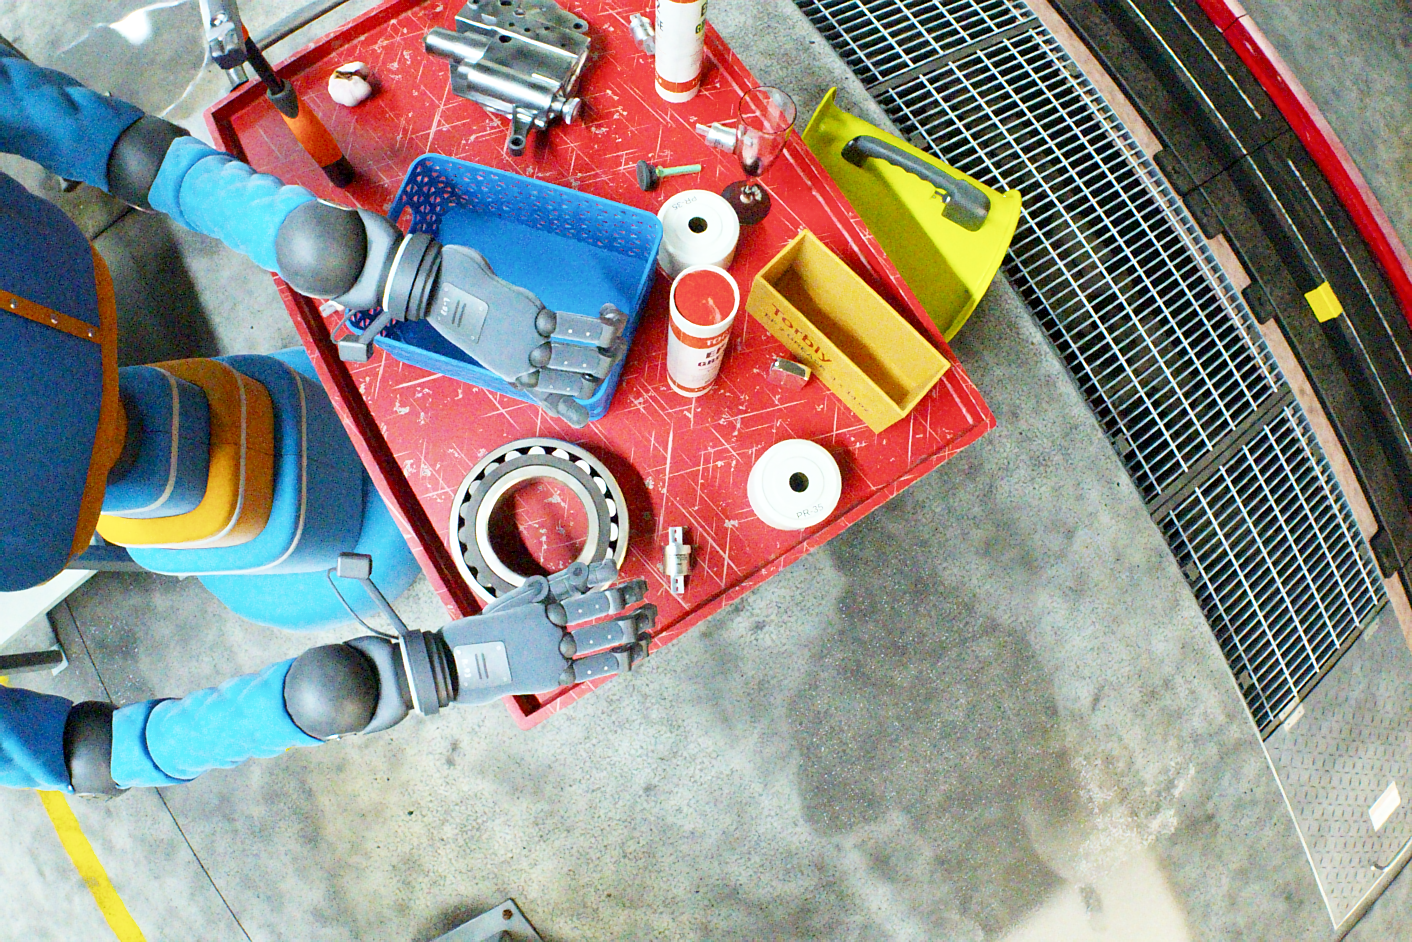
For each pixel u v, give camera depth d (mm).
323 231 462
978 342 1618
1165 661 1570
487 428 784
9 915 1291
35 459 537
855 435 811
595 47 844
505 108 784
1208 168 1700
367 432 773
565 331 514
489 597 721
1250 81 1758
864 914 1463
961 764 1513
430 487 773
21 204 527
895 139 1275
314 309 785
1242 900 1520
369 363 783
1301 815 1555
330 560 1233
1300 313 1674
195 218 545
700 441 799
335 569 529
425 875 1409
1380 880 1552
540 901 1421
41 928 1298
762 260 826
